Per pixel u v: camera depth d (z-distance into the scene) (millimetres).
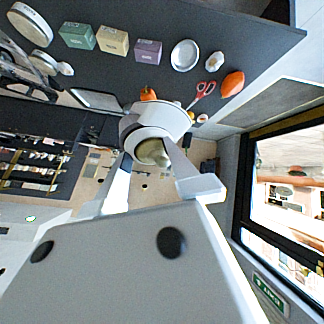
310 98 1036
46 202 1966
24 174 1992
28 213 1640
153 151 98
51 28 296
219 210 1908
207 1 366
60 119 1794
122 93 523
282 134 1357
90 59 371
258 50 281
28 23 262
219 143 2448
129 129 114
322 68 776
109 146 1778
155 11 238
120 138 119
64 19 273
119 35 276
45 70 401
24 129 1705
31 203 1938
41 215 1635
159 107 96
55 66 397
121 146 127
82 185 2081
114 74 419
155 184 2230
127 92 511
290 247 1034
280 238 1120
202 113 596
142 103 125
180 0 219
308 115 1154
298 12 546
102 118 1891
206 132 2163
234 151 1951
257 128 1728
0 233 1337
